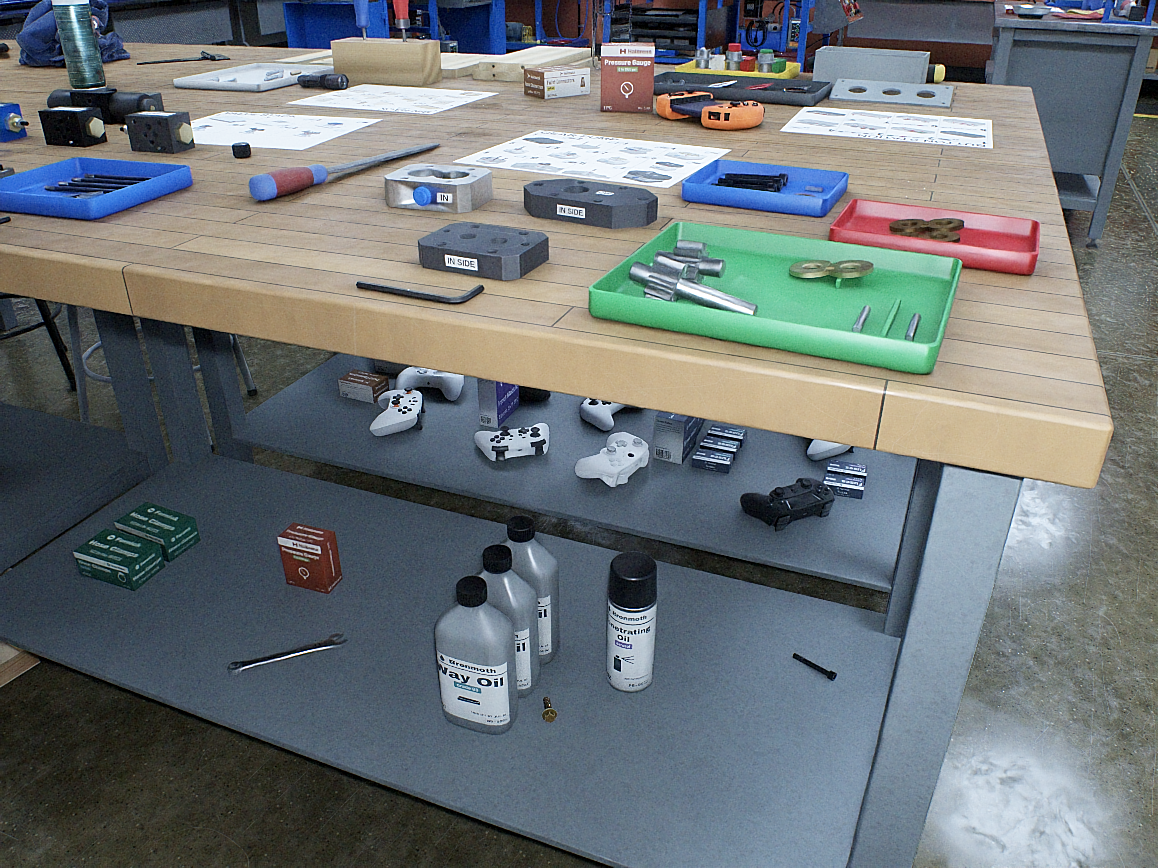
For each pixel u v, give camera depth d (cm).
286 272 75.1
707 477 177.1
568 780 114.3
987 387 56.2
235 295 72.9
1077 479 53.9
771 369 58.5
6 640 137.0
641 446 179.7
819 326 59.0
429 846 129.8
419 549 156.8
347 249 80.3
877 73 159.7
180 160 112.2
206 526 162.8
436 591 147.0
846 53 160.4
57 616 141.2
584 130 126.7
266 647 135.4
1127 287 331.9
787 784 113.5
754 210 91.0
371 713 124.1
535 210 88.6
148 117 114.2
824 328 58.8
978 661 162.3
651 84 136.9
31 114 143.3
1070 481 54.1
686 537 159.8
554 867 126.9
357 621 140.6
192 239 83.3
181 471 179.3
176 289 75.1
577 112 139.1
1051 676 158.7
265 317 72.7
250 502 169.6
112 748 145.0
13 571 151.1
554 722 122.7
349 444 188.5
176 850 128.8
